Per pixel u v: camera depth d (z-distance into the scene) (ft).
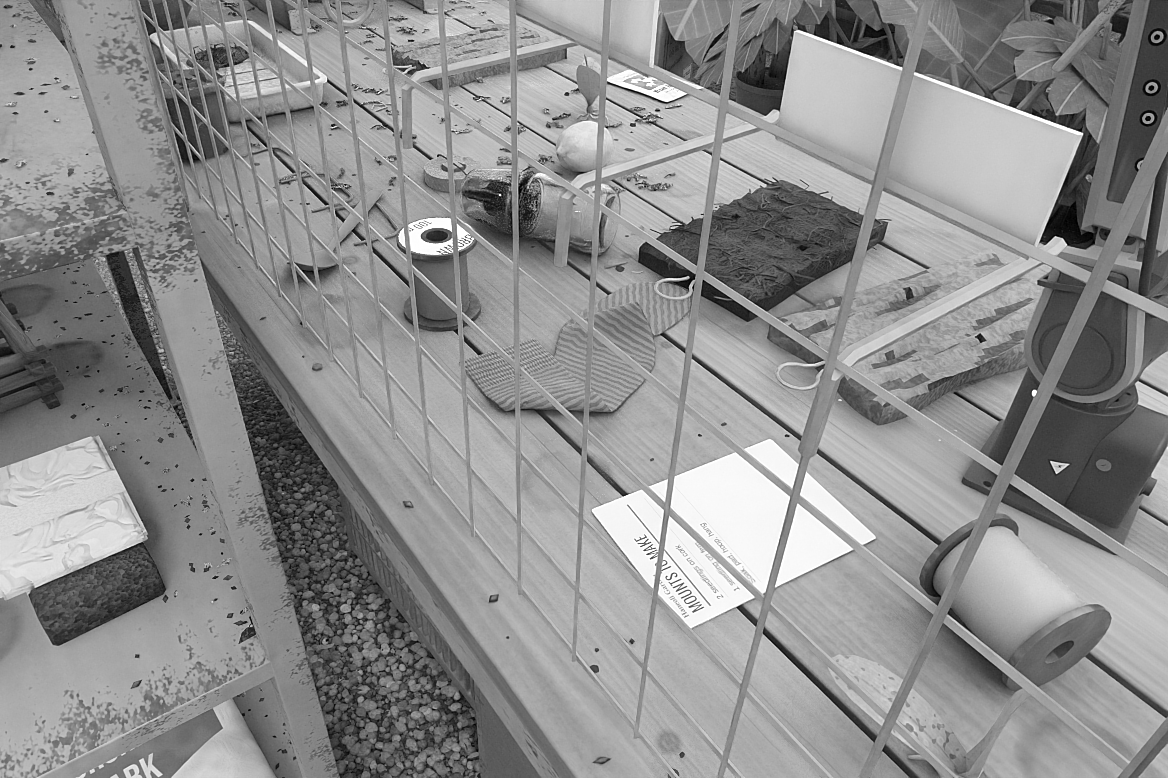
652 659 1.569
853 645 1.610
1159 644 1.633
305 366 2.200
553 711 1.483
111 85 1.516
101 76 1.500
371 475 1.907
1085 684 1.562
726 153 3.314
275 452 5.971
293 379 2.158
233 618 2.656
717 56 8.158
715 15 7.709
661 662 1.565
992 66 7.581
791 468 1.965
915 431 2.086
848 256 2.683
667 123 3.525
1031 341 1.717
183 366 1.879
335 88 3.748
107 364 3.602
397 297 2.461
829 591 1.705
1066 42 6.110
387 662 4.744
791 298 2.529
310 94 3.466
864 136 0.644
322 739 2.893
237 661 2.541
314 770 2.959
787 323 2.307
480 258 2.648
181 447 3.233
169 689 2.463
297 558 5.282
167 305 1.786
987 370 2.249
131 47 1.503
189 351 1.869
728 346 2.332
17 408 3.370
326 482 5.767
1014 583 1.501
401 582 4.713
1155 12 1.398
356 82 3.761
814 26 12.603
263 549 2.294
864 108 0.636
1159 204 1.415
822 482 1.942
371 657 4.750
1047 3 8.489
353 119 1.420
